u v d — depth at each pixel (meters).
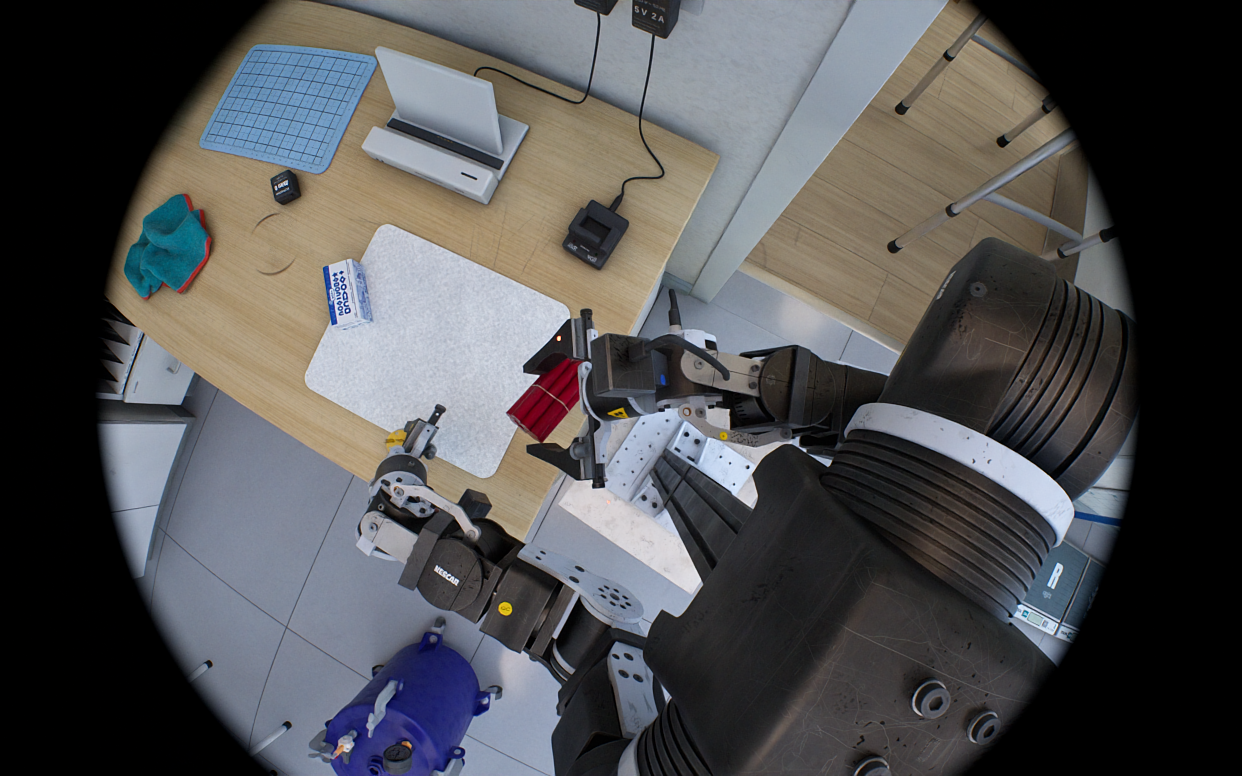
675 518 0.480
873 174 1.409
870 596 0.125
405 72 0.550
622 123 0.652
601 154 0.649
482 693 1.238
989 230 1.396
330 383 0.626
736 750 0.127
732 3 0.426
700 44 0.500
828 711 0.122
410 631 1.325
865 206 1.402
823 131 0.525
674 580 0.871
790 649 0.137
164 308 0.639
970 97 1.429
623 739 0.241
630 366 0.320
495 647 1.321
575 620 0.381
